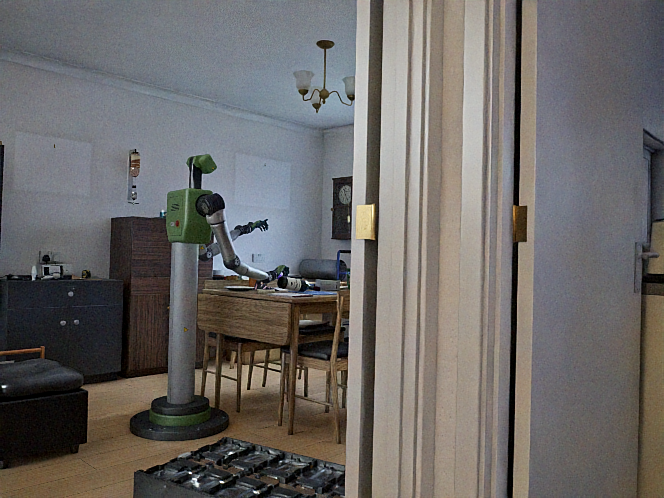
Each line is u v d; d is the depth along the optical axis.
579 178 1.344
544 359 1.201
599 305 1.451
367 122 1.266
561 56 1.264
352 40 3.660
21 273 4.057
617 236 1.556
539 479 1.188
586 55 1.379
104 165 4.502
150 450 2.731
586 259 1.380
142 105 4.736
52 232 4.213
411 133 1.175
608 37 1.500
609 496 1.525
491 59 1.117
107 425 3.105
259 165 5.656
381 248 1.221
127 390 3.916
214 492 1.936
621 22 1.583
